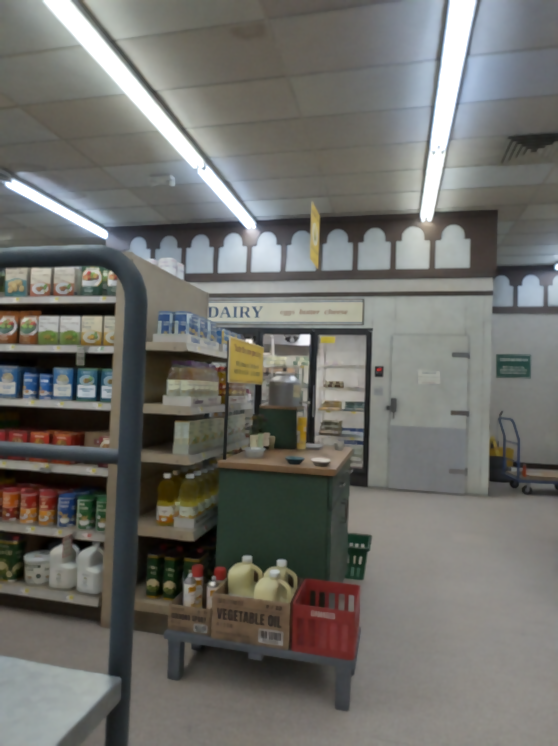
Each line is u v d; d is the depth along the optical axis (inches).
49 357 134.50
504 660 95.92
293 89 160.53
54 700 24.47
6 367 118.00
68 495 111.74
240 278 286.73
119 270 27.91
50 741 21.67
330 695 82.96
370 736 73.41
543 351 359.82
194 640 84.97
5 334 119.01
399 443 260.95
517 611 118.10
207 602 90.57
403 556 155.06
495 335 367.62
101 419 130.19
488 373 255.64
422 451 258.17
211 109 173.56
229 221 289.42
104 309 123.73
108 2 126.52
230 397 128.48
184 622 86.67
